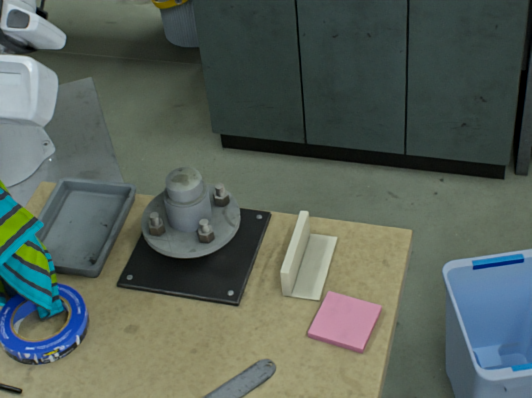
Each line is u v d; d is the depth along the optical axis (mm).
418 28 2456
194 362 1217
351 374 1182
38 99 1078
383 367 1188
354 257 1330
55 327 1281
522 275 2138
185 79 3292
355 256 1331
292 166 2904
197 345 1237
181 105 3183
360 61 2577
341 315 1241
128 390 1193
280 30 2579
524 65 2993
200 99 3199
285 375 1190
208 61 2721
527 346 2277
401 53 2523
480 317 2213
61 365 1231
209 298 1286
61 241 1400
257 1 2535
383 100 2646
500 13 2362
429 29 2449
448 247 2598
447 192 2760
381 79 2599
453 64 2502
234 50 2668
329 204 2765
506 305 2196
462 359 2043
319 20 2522
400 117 2670
